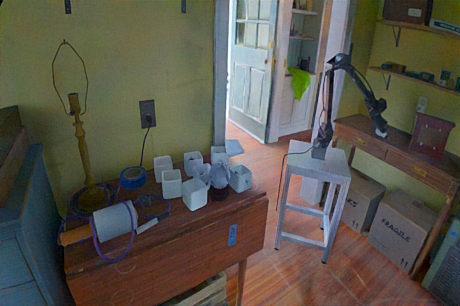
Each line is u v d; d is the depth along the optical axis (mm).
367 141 1665
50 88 826
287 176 1492
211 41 1125
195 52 1101
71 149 945
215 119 1266
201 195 864
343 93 1885
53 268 696
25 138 707
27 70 759
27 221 559
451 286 1235
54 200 903
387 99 1862
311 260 1667
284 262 1646
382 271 1583
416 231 1464
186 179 1039
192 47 1085
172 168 1006
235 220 916
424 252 1403
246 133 3583
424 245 1533
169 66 1058
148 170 1084
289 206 1948
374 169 2071
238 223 933
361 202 1834
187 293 1262
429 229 1411
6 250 494
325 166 1454
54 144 900
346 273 1575
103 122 984
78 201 847
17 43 708
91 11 815
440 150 1355
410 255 1518
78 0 778
